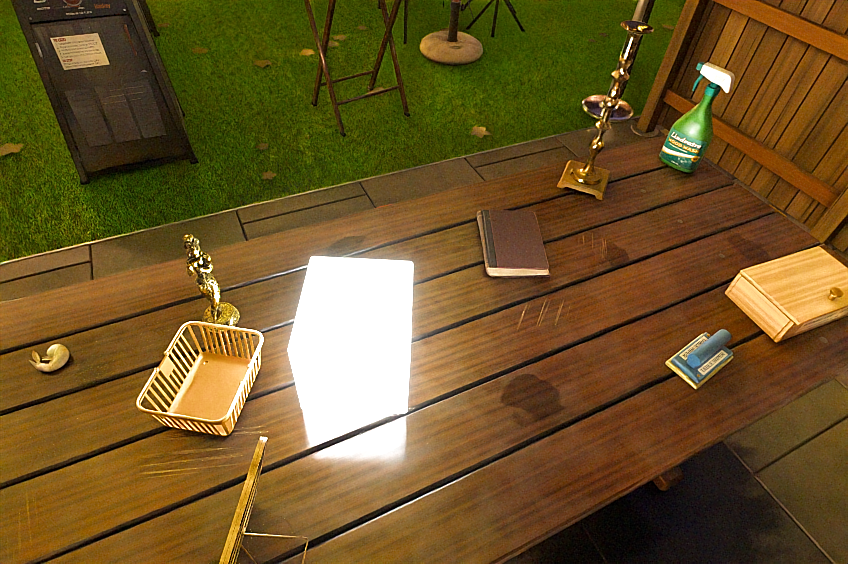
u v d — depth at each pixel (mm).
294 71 3327
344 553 700
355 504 746
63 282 1986
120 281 1010
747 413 889
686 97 2786
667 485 1520
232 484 763
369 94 2840
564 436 839
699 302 1065
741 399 908
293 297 1009
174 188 2439
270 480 762
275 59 3441
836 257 1191
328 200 2428
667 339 992
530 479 786
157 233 2206
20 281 1977
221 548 695
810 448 1688
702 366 925
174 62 3310
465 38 3613
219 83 3151
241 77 3215
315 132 2845
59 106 2167
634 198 1302
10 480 739
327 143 2781
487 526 735
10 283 1967
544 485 781
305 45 3623
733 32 2467
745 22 2404
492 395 884
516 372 919
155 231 2214
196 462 773
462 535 725
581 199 1285
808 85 2240
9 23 3584
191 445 791
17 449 770
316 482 764
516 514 749
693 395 908
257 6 4072
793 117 2347
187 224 2257
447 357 932
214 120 2861
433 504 752
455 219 1202
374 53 3586
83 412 817
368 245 1124
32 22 2139
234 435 806
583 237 1185
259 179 2521
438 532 726
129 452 778
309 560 692
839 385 1869
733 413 887
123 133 2343
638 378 926
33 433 789
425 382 894
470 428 839
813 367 966
